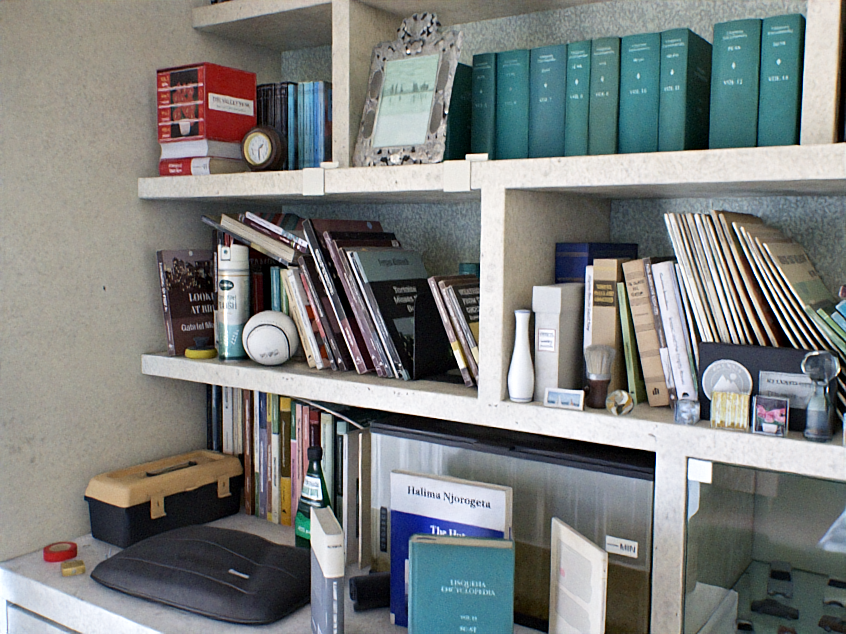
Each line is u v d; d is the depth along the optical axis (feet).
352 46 5.676
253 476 6.361
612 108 4.688
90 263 5.867
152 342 6.339
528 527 5.569
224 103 5.895
